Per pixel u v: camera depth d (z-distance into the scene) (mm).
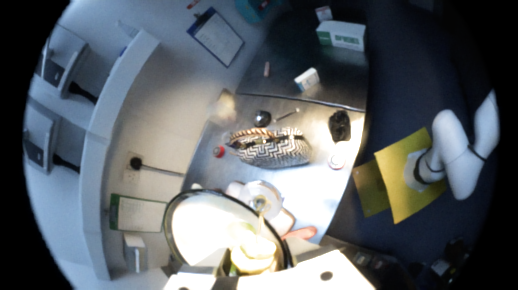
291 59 746
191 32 556
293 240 100
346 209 1123
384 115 1166
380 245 838
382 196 984
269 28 970
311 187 492
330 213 433
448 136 163
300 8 1077
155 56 480
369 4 1531
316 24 751
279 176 560
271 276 54
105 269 260
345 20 654
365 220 1003
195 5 501
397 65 1161
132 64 353
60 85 121
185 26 524
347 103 538
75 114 251
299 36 780
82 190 258
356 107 516
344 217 1107
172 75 581
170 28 473
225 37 715
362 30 475
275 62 794
